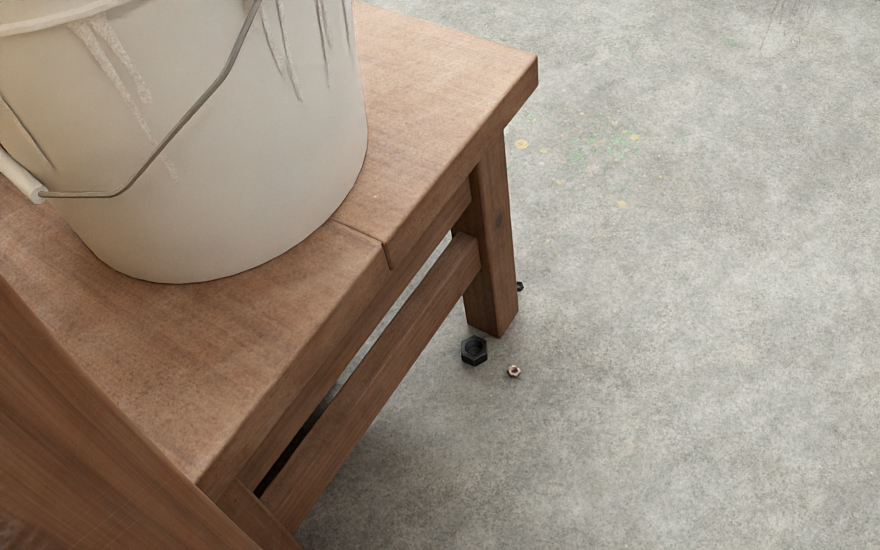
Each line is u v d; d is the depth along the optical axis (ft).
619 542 2.409
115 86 1.221
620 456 2.604
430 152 1.931
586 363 2.847
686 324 2.930
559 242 3.216
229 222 1.574
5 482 0.705
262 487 2.578
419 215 1.858
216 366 1.562
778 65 3.872
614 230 3.242
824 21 4.098
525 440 2.662
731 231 3.206
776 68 3.858
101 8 1.092
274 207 1.624
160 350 1.590
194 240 1.576
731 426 2.648
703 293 3.016
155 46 1.199
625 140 3.576
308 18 1.432
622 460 2.594
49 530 0.779
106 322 1.641
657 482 2.534
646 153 3.517
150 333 1.619
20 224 1.845
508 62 2.140
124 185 1.291
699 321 2.935
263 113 1.443
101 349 1.595
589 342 2.904
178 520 0.999
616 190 3.383
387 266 1.803
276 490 1.973
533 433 2.677
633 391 2.762
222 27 1.258
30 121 1.261
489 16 4.240
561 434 2.670
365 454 2.651
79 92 1.209
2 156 1.455
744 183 3.372
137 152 1.346
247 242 1.644
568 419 2.705
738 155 3.482
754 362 2.806
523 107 3.752
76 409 0.773
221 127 1.392
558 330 2.945
